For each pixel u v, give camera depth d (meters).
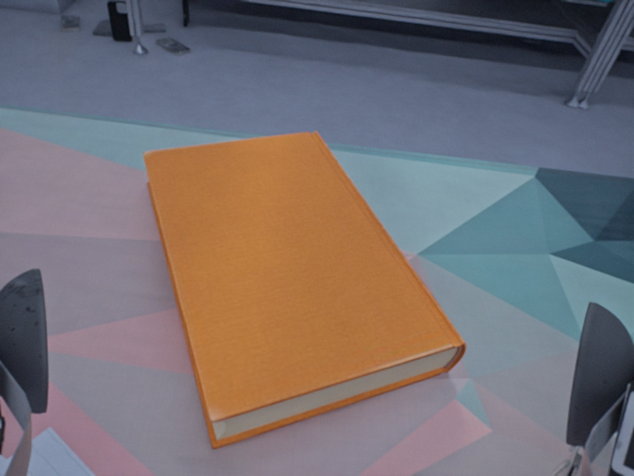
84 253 0.332
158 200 0.330
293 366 0.250
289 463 0.247
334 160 0.388
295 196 0.349
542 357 0.311
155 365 0.278
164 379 0.272
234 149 0.383
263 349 0.255
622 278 0.372
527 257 0.377
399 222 0.391
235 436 0.250
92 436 0.246
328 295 0.286
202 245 0.305
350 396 0.272
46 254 0.328
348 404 0.271
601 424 0.102
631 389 0.106
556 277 0.365
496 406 0.282
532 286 0.355
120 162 0.408
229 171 0.362
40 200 0.365
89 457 0.238
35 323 0.122
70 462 0.235
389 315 0.280
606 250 0.394
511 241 0.389
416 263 0.360
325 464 0.248
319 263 0.304
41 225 0.347
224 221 0.322
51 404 0.255
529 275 0.363
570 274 0.369
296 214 0.335
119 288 0.314
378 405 0.275
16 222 0.346
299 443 0.254
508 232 0.397
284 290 0.286
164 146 0.432
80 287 0.311
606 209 0.435
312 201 0.347
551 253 0.384
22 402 0.099
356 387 0.267
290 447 0.252
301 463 0.247
